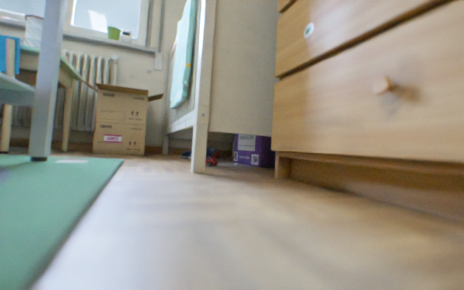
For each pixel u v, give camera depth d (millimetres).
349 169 541
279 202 397
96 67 1788
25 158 768
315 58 589
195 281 150
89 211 282
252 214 313
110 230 227
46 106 736
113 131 1475
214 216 294
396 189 438
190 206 335
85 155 1215
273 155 1151
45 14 745
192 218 280
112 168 637
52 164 676
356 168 524
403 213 371
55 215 225
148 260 174
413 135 354
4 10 1679
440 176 376
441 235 273
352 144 456
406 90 369
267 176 777
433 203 381
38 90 731
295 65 656
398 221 322
